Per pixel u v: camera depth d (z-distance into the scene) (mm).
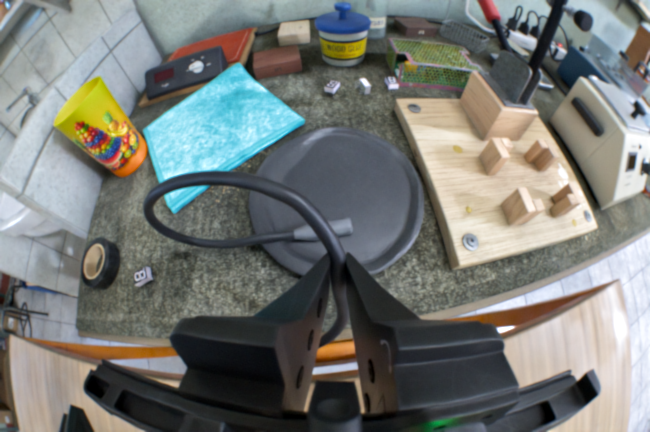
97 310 195
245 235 219
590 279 864
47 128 163
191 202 238
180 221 230
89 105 162
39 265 495
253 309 193
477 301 186
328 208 217
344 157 238
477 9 373
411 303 188
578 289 856
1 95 219
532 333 150
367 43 349
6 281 1022
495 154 190
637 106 117
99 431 125
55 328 917
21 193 134
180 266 211
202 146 259
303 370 73
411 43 282
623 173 153
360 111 274
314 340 90
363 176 228
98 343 898
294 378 65
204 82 313
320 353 749
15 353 146
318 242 205
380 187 223
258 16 396
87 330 186
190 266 210
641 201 201
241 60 332
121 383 52
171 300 198
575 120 205
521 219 173
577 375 124
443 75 268
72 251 676
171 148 264
